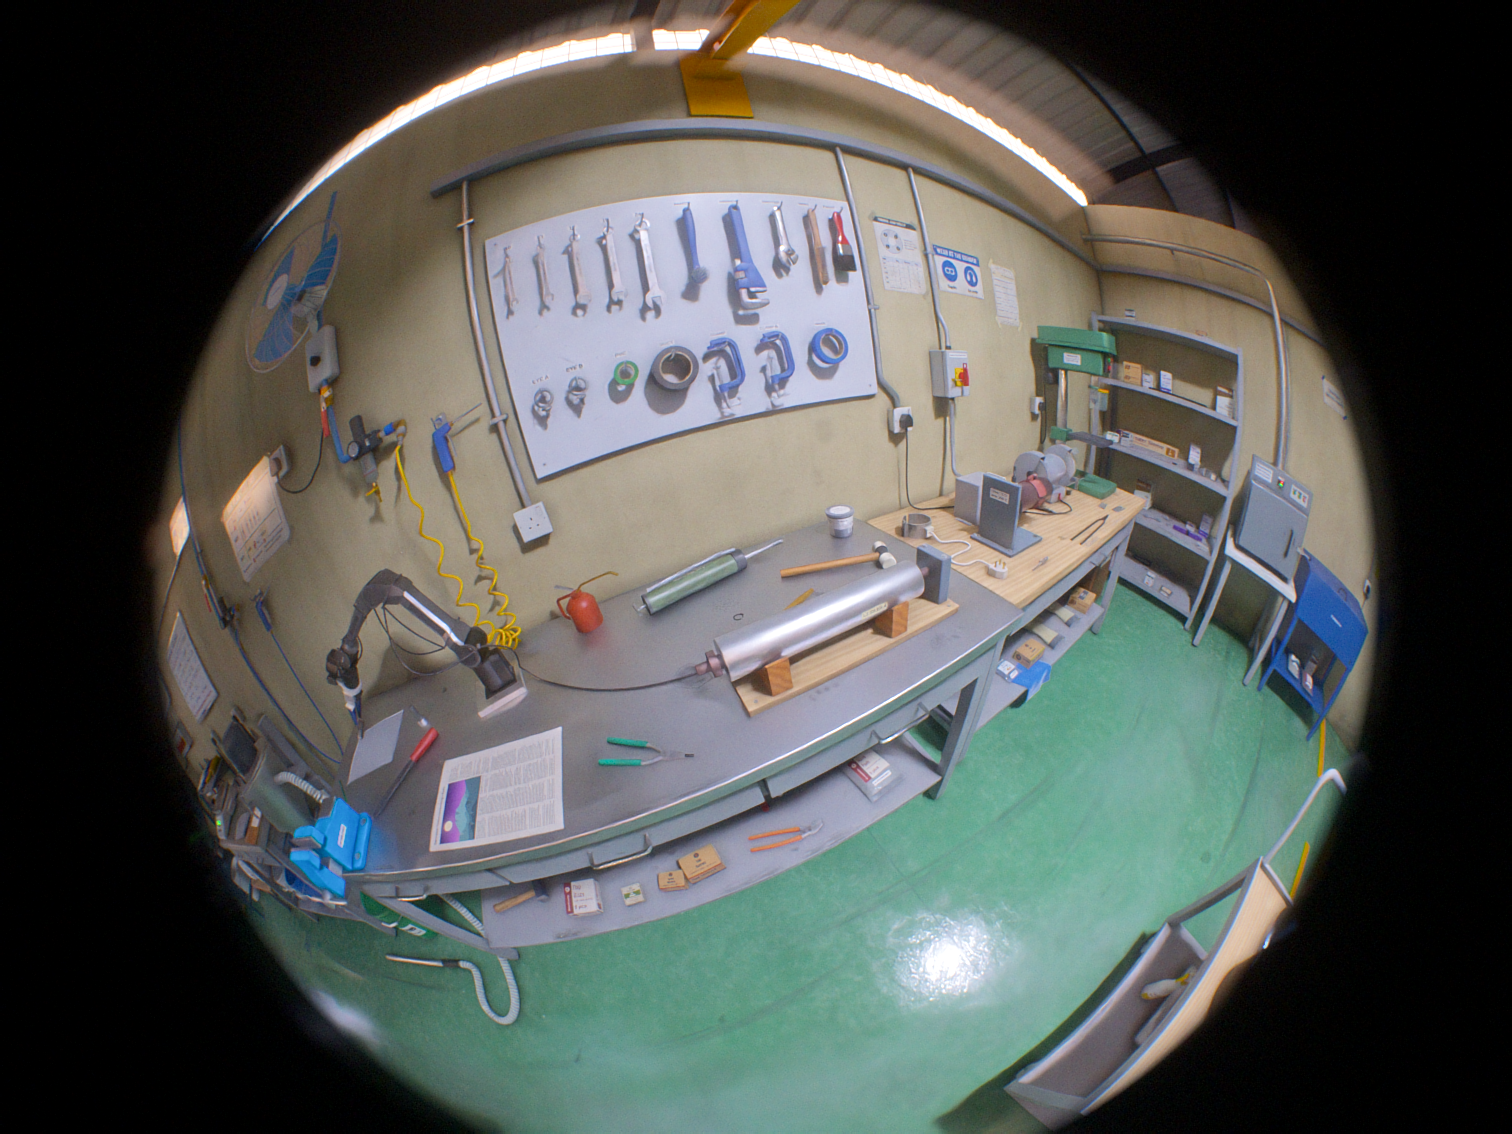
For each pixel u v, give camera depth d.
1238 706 0.854
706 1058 0.515
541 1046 0.436
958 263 0.998
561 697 0.751
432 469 0.710
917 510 1.374
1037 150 0.792
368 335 0.433
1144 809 0.831
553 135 0.349
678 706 0.693
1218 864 0.386
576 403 0.806
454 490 0.734
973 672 0.791
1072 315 1.354
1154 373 1.328
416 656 0.872
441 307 0.523
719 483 1.087
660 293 0.727
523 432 0.778
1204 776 0.748
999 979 0.584
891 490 1.360
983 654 0.774
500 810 0.508
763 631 0.643
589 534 0.992
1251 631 1.049
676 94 0.374
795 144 0.602
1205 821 0.590
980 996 0.556
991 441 1.477
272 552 0.451
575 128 0.361
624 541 1.045
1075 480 1.269
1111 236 0.890
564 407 0.797
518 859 0.448
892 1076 0.382
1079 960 0.499
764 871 0.977
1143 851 0.696
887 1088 0.341
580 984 0.725
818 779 1.236
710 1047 0.555
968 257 0.995
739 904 1.027
